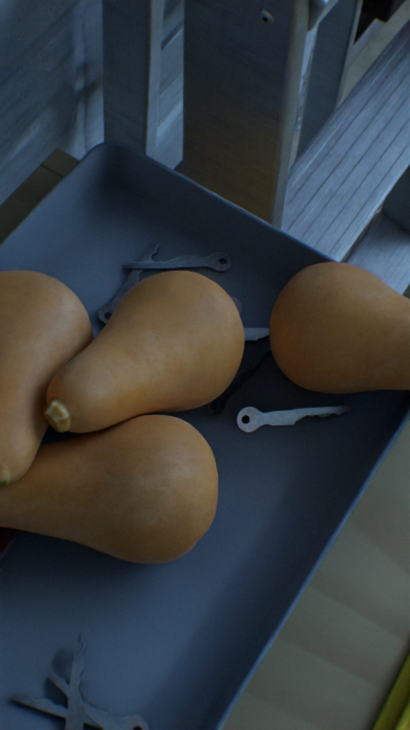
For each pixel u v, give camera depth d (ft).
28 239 1.776
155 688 1.485
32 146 2.244
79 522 1.437
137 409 1.491
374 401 1.756
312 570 1.486
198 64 1.852
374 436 1.715
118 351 1.469
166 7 2.467
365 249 3.897
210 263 1.855
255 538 1.613
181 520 1.417
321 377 1.619
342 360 1.589
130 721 1.451
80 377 1.418
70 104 2.298
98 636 1.514
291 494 1.656
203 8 1.748
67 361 1.518
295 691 1.519
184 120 1.984
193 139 2.009
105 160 1.872
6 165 2.185
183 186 1.836
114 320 1.543
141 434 1.453
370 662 1.549
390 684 1.536
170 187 1.855
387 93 2.932
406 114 2.920
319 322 1.585
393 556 1.635
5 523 1.468
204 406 1.720
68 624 1.519
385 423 1.723
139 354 1.482
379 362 1.578
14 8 1.884
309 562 1.538
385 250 3.914
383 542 1.645
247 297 1.838
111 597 1.545
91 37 2.213
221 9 1.727
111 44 2.097
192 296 1.563
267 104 1.831
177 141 3.032
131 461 1.421
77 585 1.549
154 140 2.303
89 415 1.418
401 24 6.012
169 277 1.591
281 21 1.676
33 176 1.944
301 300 1.604
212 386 1.587
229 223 1.835
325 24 3.277
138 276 1.828
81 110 2.384
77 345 1.539
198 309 1.552
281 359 1.648
